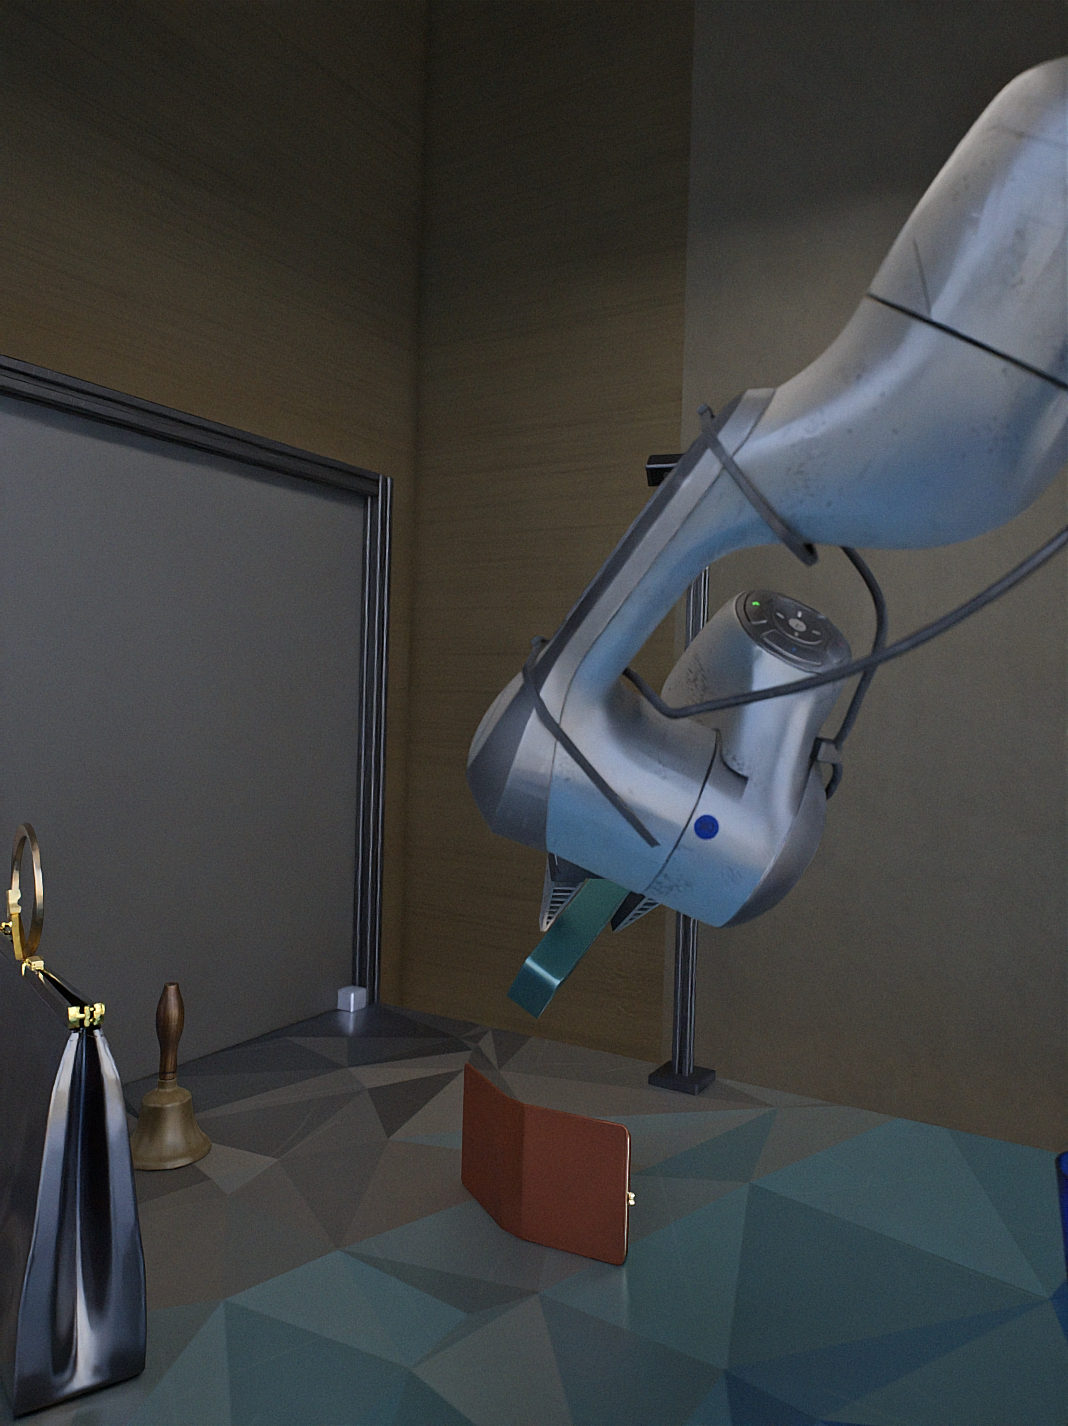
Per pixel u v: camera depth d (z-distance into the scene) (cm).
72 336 116.2
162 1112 95.3
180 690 118.3
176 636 117.5
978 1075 123.2
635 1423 62.6
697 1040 142.2
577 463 152.1
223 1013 125.6
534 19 155.8
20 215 110.6
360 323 156.1
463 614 163.1
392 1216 86.7
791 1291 77.3
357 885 145.1
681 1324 72.8
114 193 120.0
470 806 162.5
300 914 136.5
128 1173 64.0
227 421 135.3
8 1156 67.8
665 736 51.8
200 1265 78.5
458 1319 72.6
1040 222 37.8
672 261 143.9
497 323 159.5
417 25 164.8
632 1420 62.9
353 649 143.7
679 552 46.7
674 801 50.5
